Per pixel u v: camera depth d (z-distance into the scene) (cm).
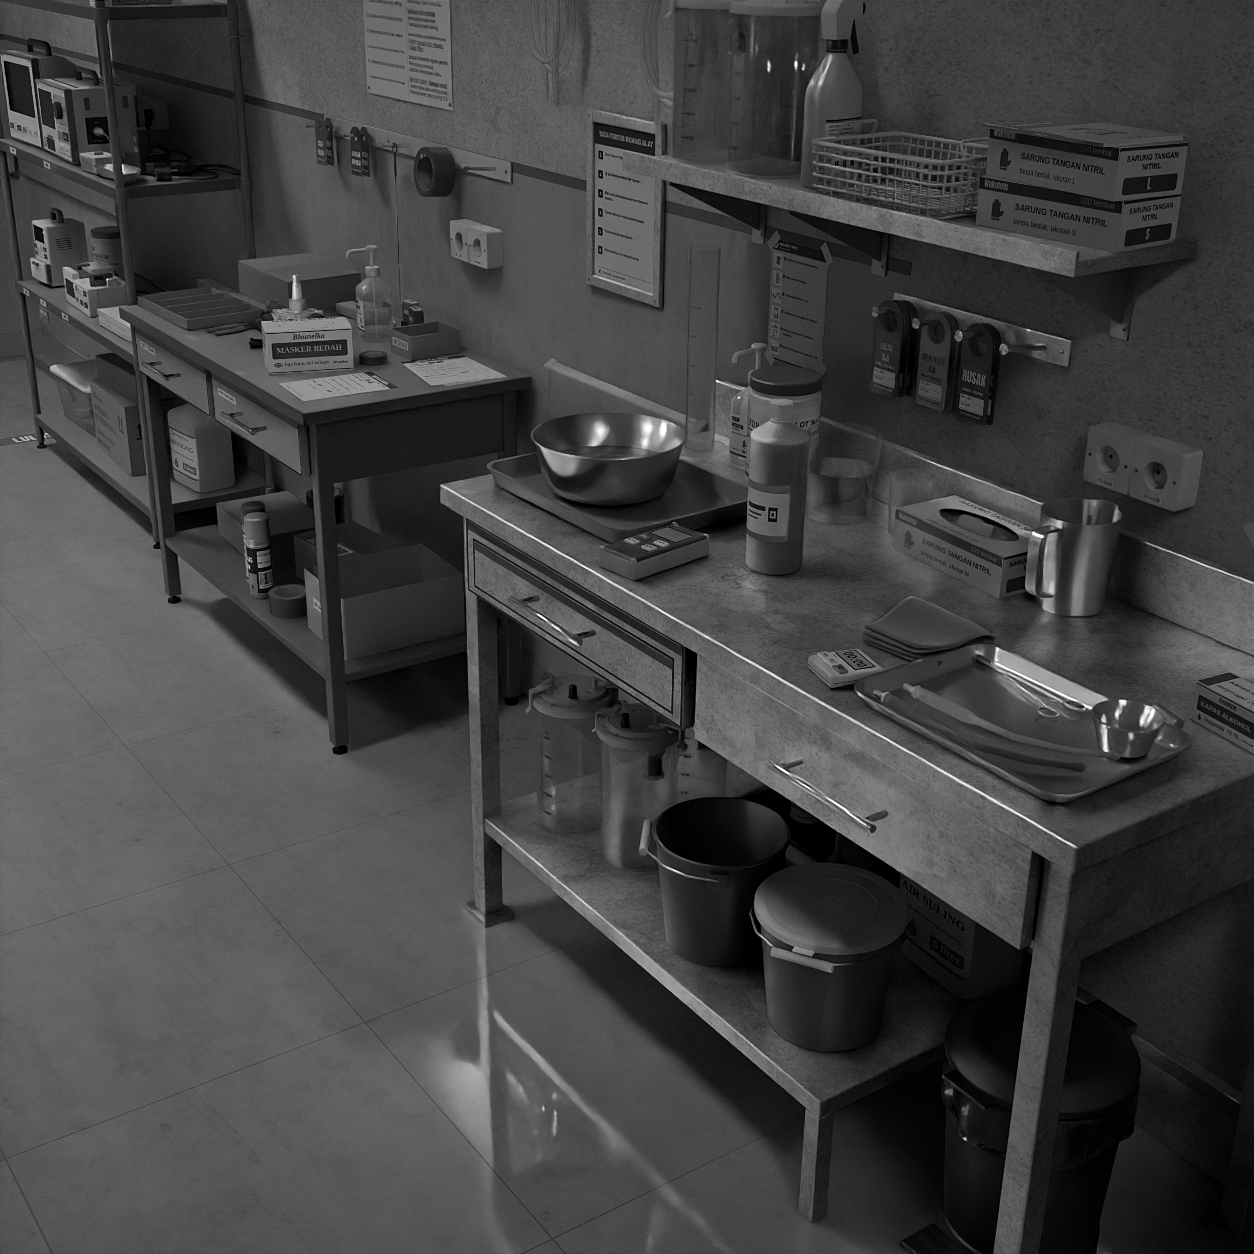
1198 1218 243.9
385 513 445.2
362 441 347.9
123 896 317.9
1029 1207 201.1
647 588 240.0
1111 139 206.2
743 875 253.4
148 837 337.7
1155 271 224.0
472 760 300.9
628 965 299.6
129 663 413.1
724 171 267.4
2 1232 238.3
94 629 431.7
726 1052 277.5
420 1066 273.1
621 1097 266.8
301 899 317.8
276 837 338.4
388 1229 239.8
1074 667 217.2
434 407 355.1
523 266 358.7
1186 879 197.1
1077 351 238.1
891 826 202.8
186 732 379.9
